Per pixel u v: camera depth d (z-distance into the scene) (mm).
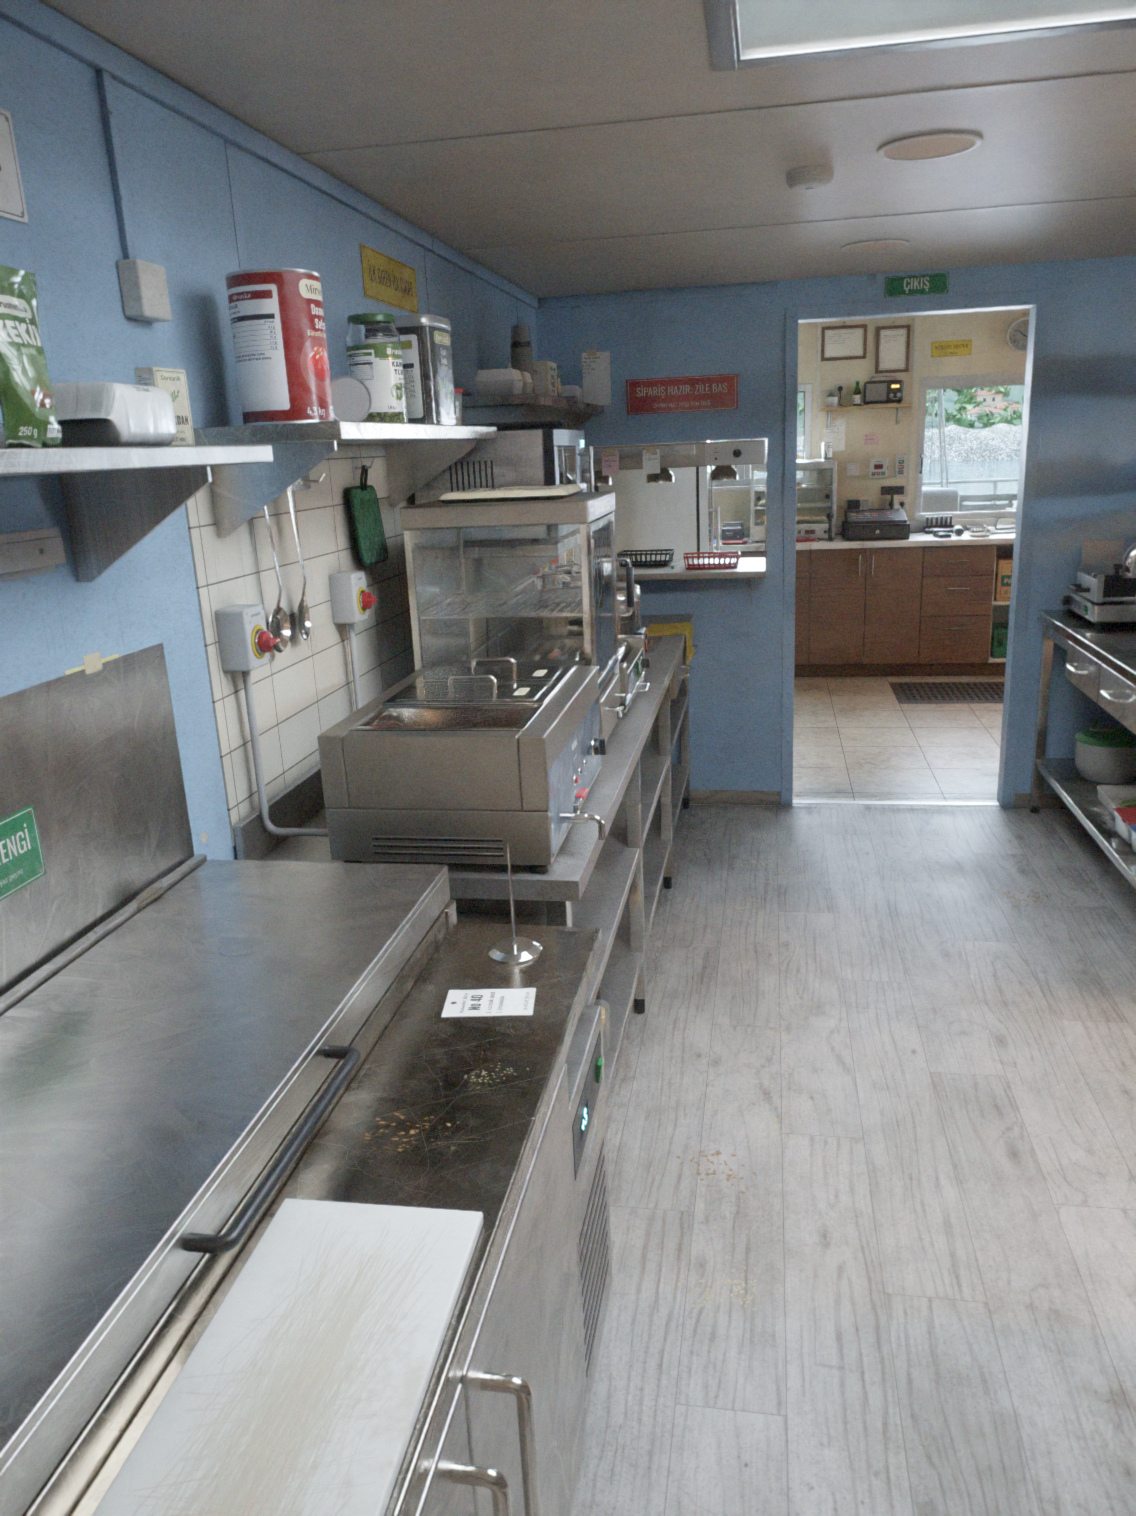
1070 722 4599
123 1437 866
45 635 1466
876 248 3638
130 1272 900
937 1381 1904
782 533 4584
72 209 1517
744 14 1760
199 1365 914
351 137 2114
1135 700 3308
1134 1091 2702
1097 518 4358
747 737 4858
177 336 1788
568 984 1562
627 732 2834
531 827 1885
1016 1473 1731
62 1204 987
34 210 1439
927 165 2550
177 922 1583
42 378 1136
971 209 3073
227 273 1777
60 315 1493
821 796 5015
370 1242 1048
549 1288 1341
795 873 4145
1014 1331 2002
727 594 4695
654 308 4422
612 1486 1740
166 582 1760
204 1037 1263
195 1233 975
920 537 7219
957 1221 2287
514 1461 1159
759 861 4279
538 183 2551
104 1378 852
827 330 7336
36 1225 961
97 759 1579
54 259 1480
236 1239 972
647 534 6022
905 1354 1963
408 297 2917
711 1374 1940
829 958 3460
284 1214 1092
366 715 2023
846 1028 3048
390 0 1485
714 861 4300
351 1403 871
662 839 3995
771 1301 2098
